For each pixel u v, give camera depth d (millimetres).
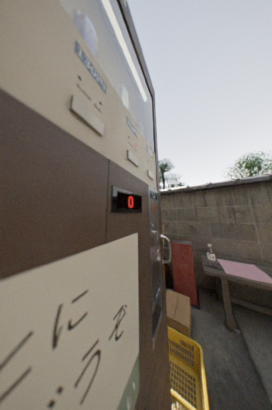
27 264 92
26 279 91
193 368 564
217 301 996
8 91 95
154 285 343
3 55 94
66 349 112
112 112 235
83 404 121
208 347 656
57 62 136
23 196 94
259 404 459
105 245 174
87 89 177
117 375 170
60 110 134
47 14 131
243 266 917
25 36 109
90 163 163
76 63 162
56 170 120
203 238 1230
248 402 464
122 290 201
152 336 298
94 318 144
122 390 177
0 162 84
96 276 153
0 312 77
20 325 85
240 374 545
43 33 125
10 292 82
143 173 365
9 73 96
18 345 83
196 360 566
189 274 1007
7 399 76
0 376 75
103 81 216
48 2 133
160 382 316
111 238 189
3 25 96
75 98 149
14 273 85
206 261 1023
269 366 572
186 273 1022
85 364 127
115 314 179
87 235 147
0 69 91
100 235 167
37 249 99
